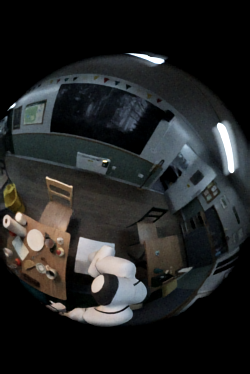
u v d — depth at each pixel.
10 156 1.124
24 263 0.178
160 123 1.317
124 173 2.352
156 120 1.270
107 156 1.948
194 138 1.404
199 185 1.761
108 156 1.949
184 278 0.864
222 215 1.201
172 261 0.741
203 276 0.459
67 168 2.068
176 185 2.620
